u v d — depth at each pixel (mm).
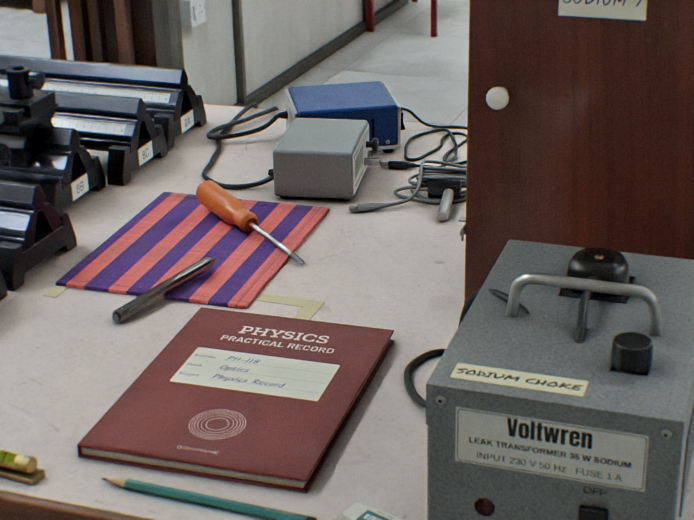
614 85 1083
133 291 1274
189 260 1338
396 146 1627
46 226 1336
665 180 1101
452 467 854
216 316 1202
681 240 1117
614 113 1092
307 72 5109
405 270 1315
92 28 4453
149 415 1045
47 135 1463
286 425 1027
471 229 1176
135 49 4585
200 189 1439
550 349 874
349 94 1649
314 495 961
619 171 1110
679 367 848
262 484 972
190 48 4267
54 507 956
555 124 1112
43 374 1135
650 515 820
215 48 4431
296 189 1485
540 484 837
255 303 1253
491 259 1181
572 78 1092
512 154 1135
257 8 4691
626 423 800
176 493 957
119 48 4151
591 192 1126
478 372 846
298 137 1508
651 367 849
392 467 993
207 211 1458
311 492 965
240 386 1084
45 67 1721
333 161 1464
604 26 1066
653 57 1063
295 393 1072
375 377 1119
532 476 837
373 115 1605
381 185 1531
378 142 1548
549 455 826
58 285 1296
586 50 1079
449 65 5160
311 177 1476
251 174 1573
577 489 830
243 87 4612
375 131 1613
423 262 1332
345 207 1471
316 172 1473
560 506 839
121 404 1061
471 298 981
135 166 1565
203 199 1434
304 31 5108
